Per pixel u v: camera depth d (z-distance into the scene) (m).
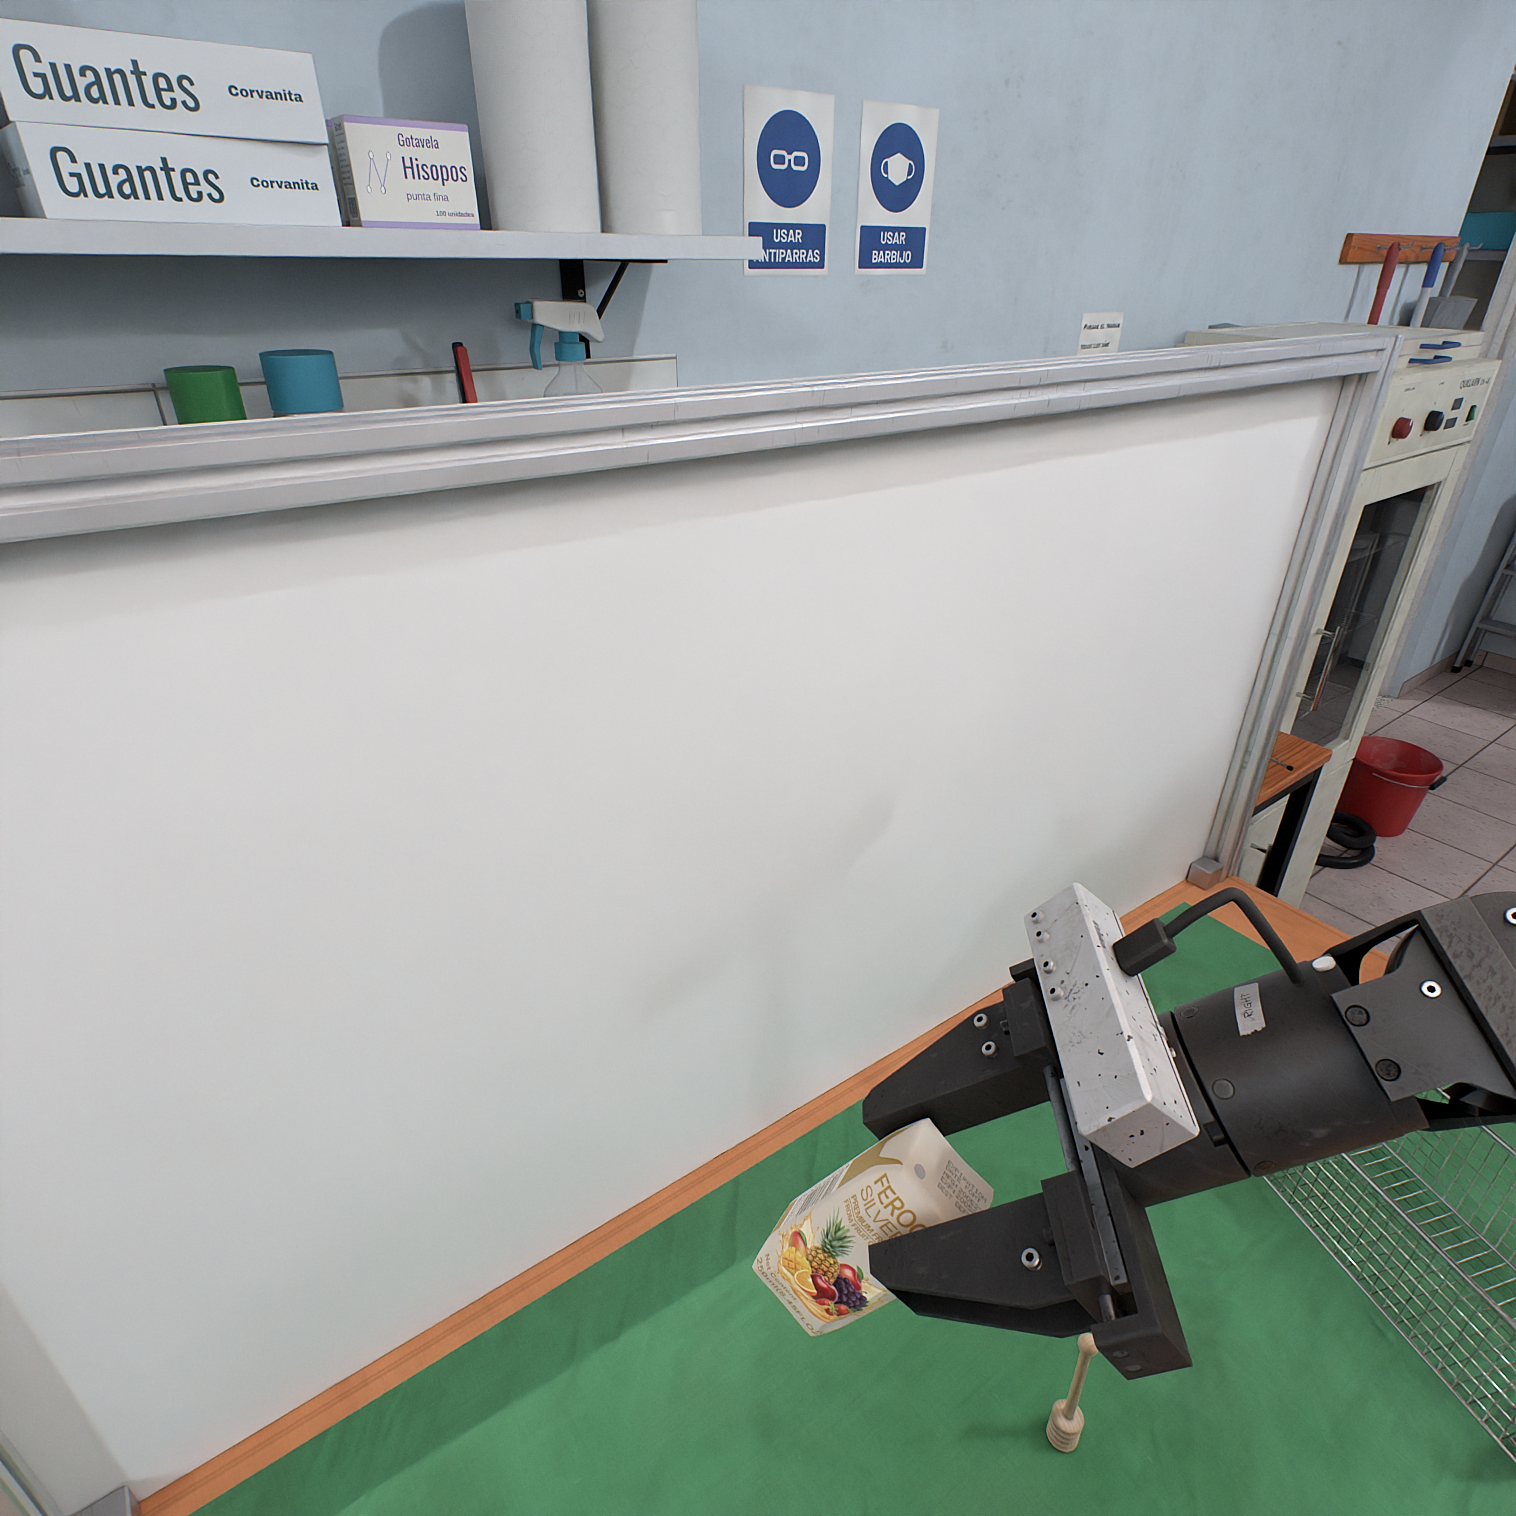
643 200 0.973
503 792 0.528
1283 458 0.891
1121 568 0.805
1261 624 1.005
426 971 0.547
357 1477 0.593
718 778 0.623
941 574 0.672
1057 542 0.737
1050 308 1.642
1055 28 1.409
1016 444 0.663
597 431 0.451
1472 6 2.097
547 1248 0.717
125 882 0.429
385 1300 0.636
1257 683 1.050
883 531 0.621
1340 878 2.704
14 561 0.358
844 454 0.575
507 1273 0.701
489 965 0.573
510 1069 0.618
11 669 0.372
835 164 1.270
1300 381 0.853
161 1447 0.574
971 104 1.369
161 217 0.734
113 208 0.714
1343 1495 0.593
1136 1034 0.275
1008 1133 0.828
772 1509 0.581
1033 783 0.862
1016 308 1.591
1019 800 0.860
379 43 0.913
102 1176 0.480
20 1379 0.500
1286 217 1.977
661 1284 0.704
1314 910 2.571
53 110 0.680
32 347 0.845
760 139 1.189
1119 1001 0.283
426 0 0.922
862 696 0.675
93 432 0.358
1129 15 1.489
